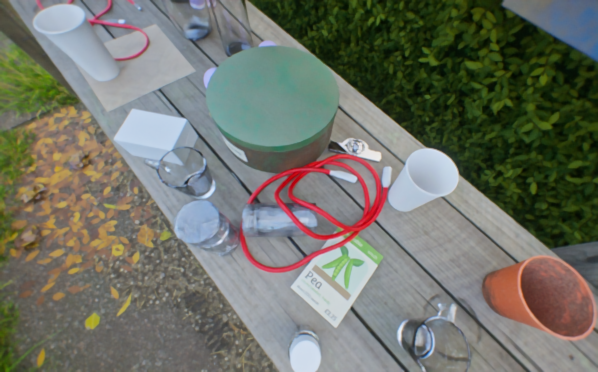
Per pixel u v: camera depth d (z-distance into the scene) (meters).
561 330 0.280
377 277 0.349
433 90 0.792
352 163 0.421
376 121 0.462
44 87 1.377
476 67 0.536
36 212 1.138
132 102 0.438
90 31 0.388
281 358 0.302
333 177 0.409
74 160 1.233
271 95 0.358
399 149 0.440
